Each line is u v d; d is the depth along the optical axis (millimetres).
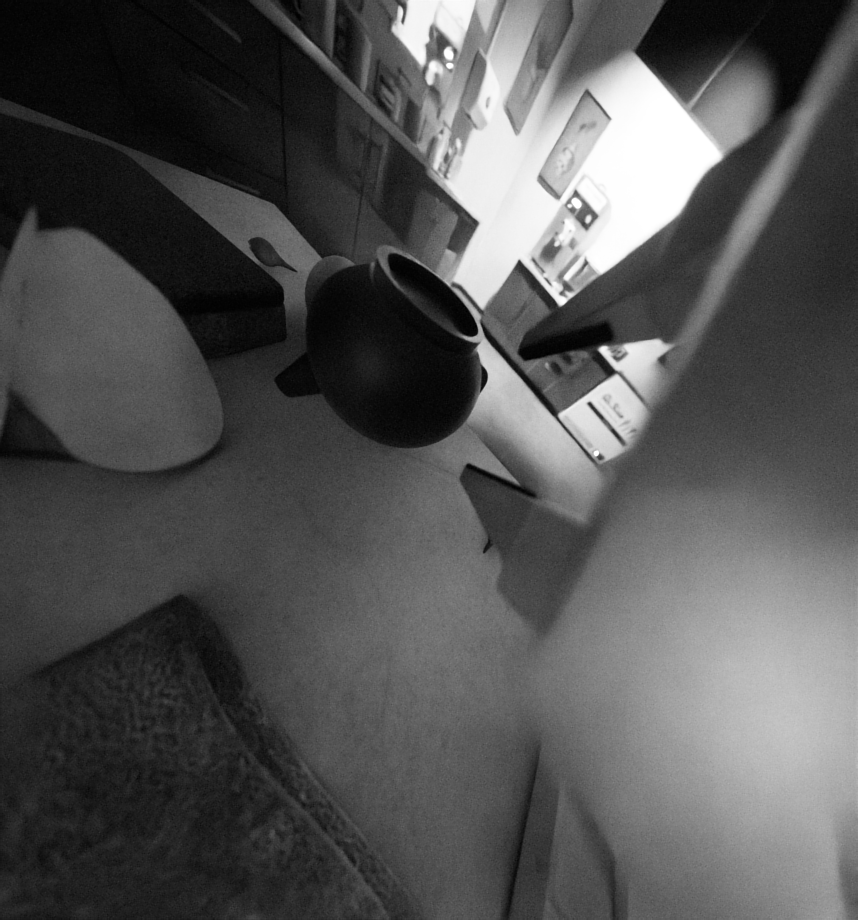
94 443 61
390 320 69
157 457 72
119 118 626
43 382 52
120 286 57
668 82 1801
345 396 78
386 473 131
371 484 122
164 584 68
